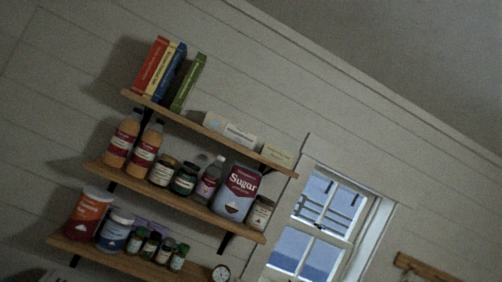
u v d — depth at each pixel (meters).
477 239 1.551
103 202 1.008
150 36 1.176
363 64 1.265
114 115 1.171
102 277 1.203
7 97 1.095
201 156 1.247
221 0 1.214
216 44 1.227
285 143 1.312
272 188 1.315
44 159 1.133
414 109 1.404
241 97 1.262
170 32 1.189
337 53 1.285
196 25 1.207
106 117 1.166
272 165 1.078
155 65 0.993
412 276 1.488
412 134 1.432
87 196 0.989
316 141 1.317
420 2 0.758
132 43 1.165
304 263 1.499
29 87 1.110
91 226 1.006
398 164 1.428
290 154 1.196
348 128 1.365
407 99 1.393
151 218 1.225
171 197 1.041
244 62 1.254
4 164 1.108
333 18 1.031
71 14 1.117
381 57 1.131
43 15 1.099
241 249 1.307
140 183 1.023
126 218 1.034
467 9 0.706
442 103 1.254
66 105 1.139
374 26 0.959
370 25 0.964
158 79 0.998
